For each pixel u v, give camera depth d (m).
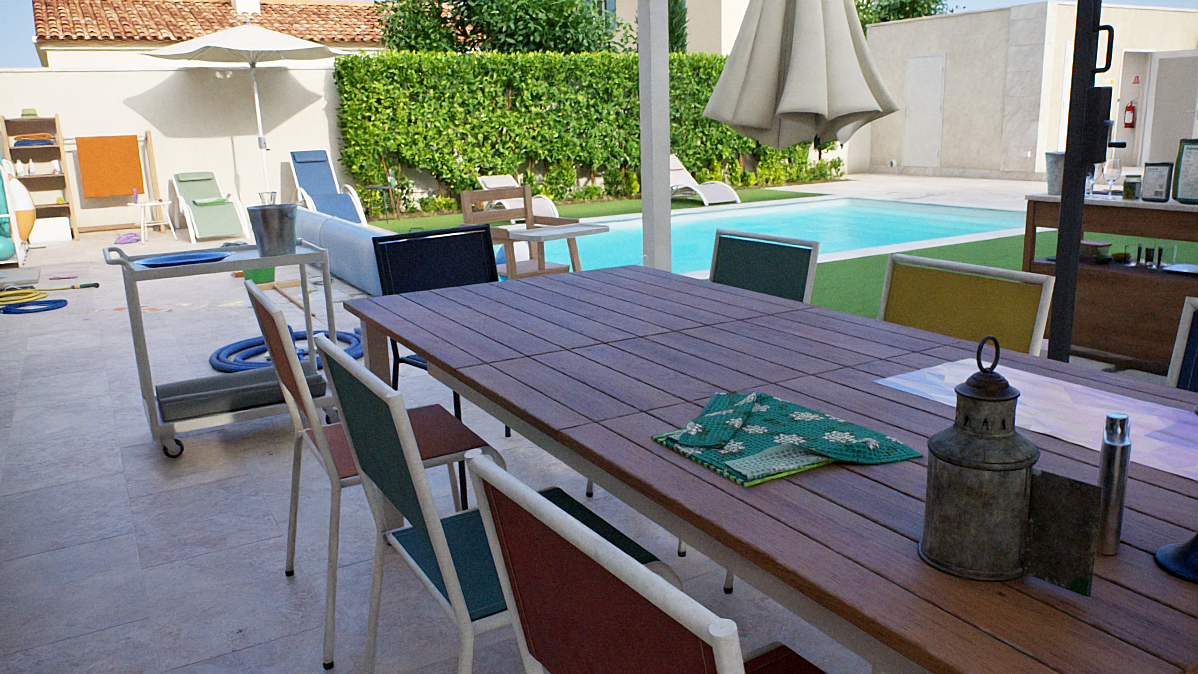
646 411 1.571
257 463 3.476
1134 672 0.804
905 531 1.089
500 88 13.041
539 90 13.225
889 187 14.481
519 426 1.742
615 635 0.892
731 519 1.138
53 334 5.844
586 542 0.855
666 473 1.290
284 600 2.461
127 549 2.791
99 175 10.996
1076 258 3.753
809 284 2.735
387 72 12.261
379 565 1.872
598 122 14.092
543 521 0.926
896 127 17.115
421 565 1.701
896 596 0.945
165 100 11.525
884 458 1.310
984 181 15.052
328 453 2.070
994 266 7.173
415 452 1.356
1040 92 14.446
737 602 2.378
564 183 13.927
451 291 2.724
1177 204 3.908
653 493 1.250
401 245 3.242
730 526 1.118
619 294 2.592
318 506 3.064
